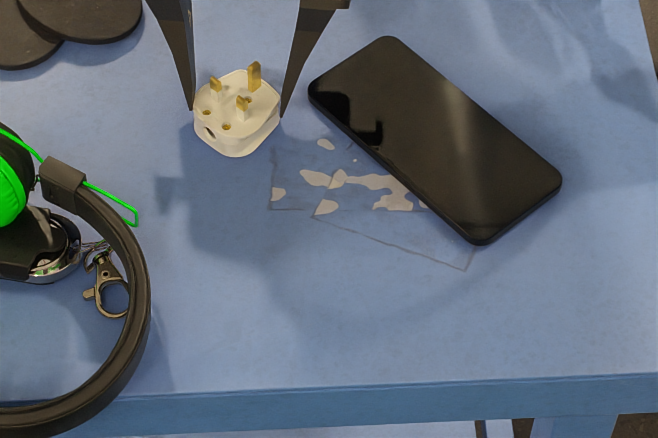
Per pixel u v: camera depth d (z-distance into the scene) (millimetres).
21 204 879
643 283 912
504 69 1006
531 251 924
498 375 874
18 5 1024
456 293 906
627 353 884
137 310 848
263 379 871
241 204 940
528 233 931
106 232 879
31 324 889
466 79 1000
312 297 903
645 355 883
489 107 987
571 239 929
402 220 935
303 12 914
